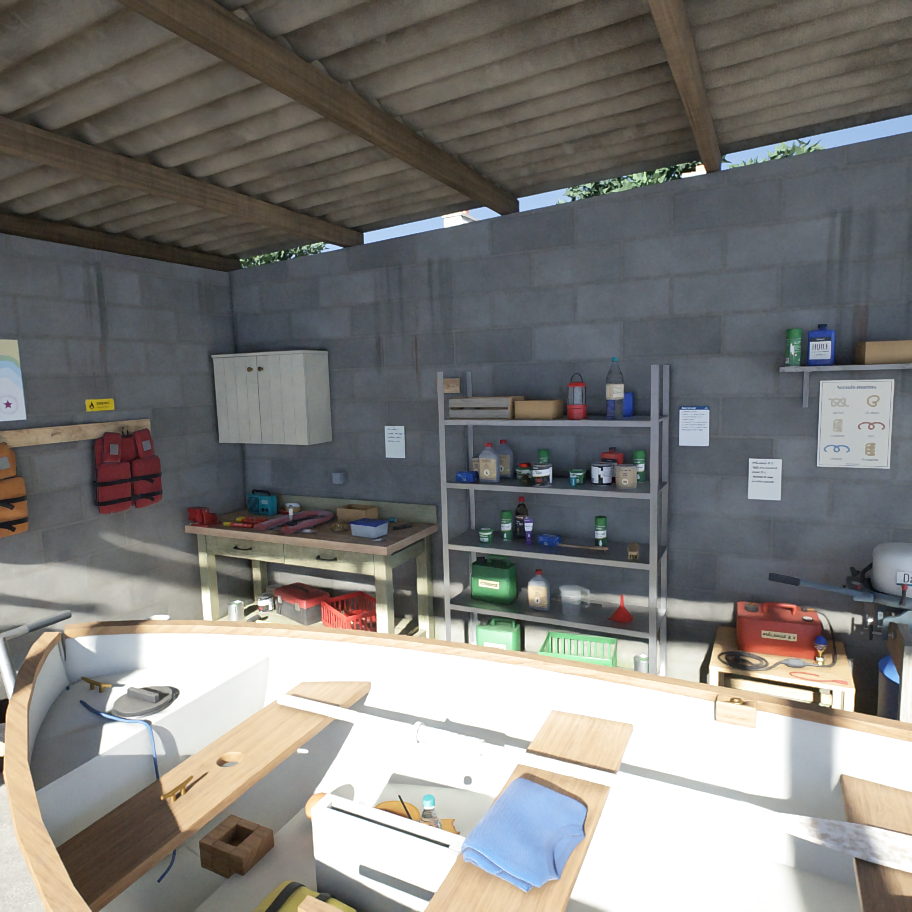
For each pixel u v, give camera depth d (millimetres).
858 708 3217
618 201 3426
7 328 3328
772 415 3226
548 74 2419
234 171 3142
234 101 2430
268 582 4884
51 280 3523
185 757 1867
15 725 1558
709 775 1810
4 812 2783
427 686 2126
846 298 3027
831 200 3006
